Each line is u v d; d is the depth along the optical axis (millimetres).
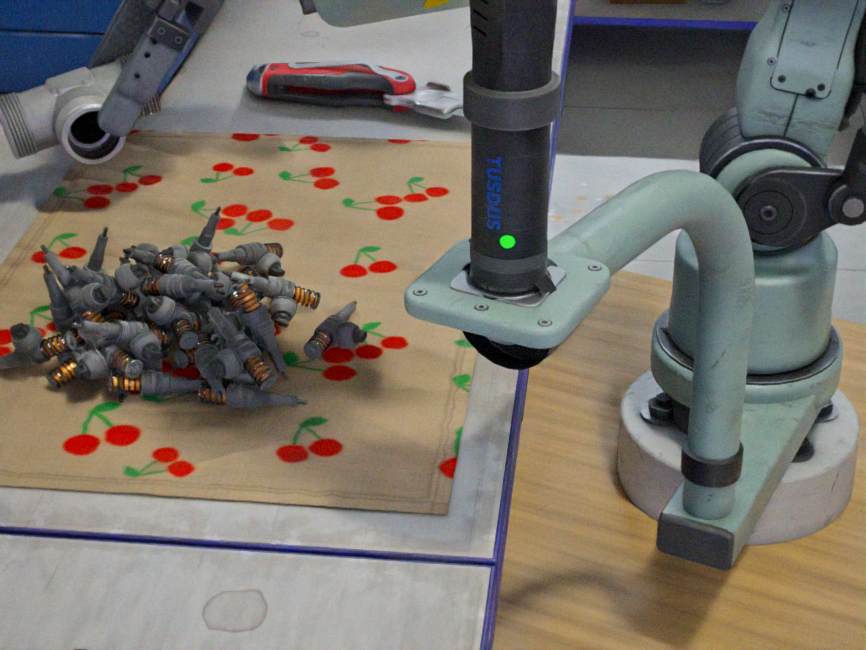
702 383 802
